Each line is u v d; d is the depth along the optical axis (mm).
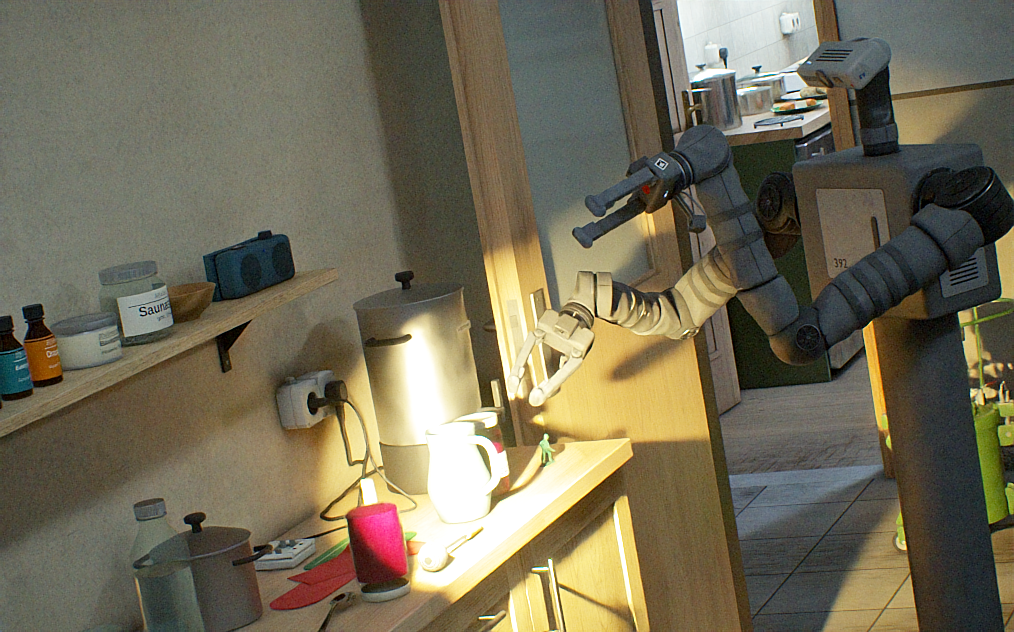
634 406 5087
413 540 3973
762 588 6340
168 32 3988
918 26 6894
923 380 4247
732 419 8315
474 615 3805
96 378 3376
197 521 3654
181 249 3961
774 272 3959
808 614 6059
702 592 5356
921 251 3988
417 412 4250
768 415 8280
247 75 4213
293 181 4328
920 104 6939
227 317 3717
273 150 4272
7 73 3565
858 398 8297
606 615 4319
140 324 3585
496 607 3901
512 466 4369
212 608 3618
